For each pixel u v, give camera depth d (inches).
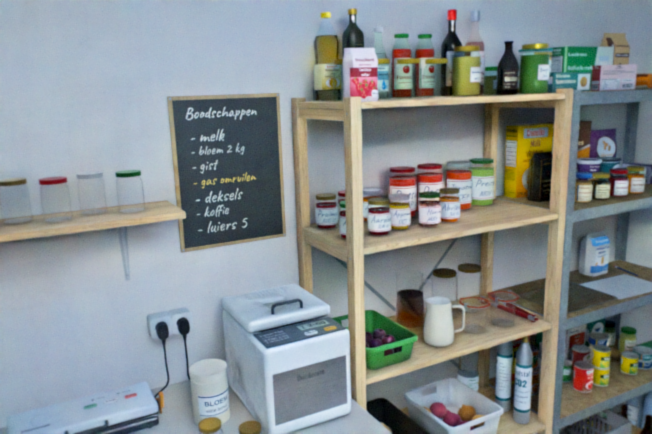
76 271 66.86
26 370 66.25
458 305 77.44
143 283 70.78
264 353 59.24
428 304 77.25
